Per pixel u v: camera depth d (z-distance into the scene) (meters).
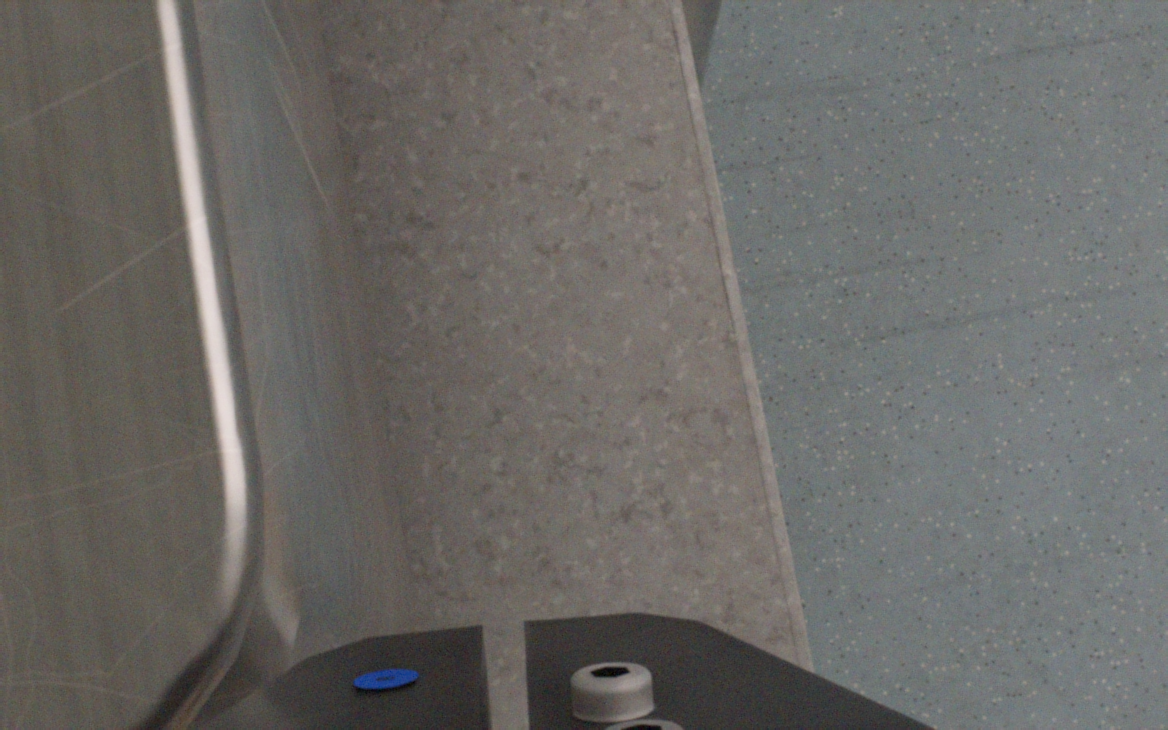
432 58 0.359
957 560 1.228
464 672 0.159
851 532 1.229
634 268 0.353
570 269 0.353
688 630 0.167
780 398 1.243
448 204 0.355
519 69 0.359
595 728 0.141
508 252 0.353
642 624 0.170
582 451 0.348
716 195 0.357
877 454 1.238
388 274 0.352
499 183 0.356
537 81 0.359
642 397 0.349
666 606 0.343
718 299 0.353
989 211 1.267
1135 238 1.266
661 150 0.357
